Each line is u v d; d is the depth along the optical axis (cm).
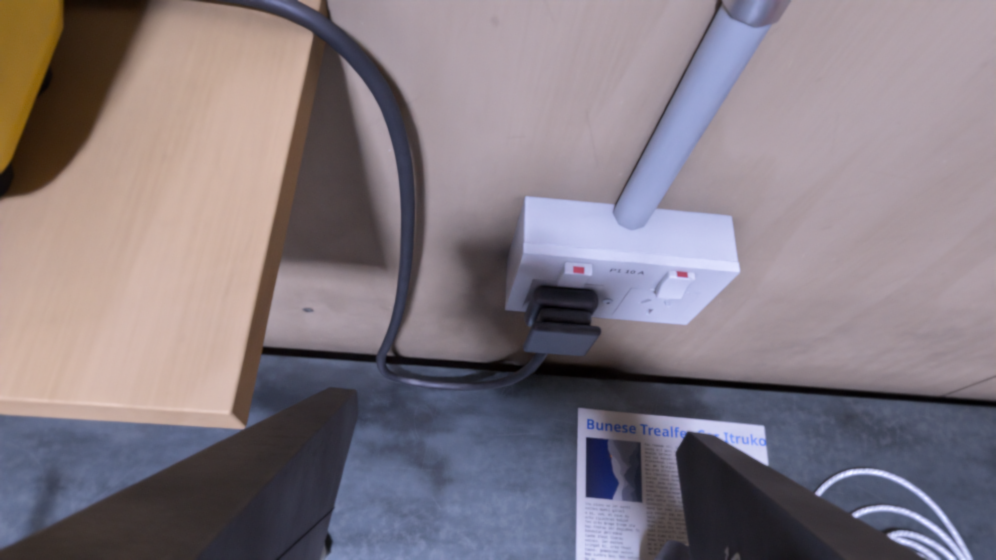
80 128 19.9
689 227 35.6
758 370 59.7
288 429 11.6
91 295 17.7
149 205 19.1
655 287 36.9
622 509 53.9
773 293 45.0
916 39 24.7
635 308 39.5
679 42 25.3
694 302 38.5
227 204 19.4
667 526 53.7
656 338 53.5
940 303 45.5
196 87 21.0
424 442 54.4
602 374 62.5
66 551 6.6
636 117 29.2
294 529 10.9
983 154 30.7
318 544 13.2
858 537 9.9
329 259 43.0
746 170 32.5
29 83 17.3
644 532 53.3
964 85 26.7
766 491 11.6
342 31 22.8
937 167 31.7
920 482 57.9
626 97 28.1
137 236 18.6
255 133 20.5
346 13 24.6
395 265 43.4
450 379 57.0
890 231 37.2
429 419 55.3
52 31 18.3
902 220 36.1
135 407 16.6
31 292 17.5
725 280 35.7
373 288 46.8
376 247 41.2
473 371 57.6
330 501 13.9
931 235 37.4
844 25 24.2
